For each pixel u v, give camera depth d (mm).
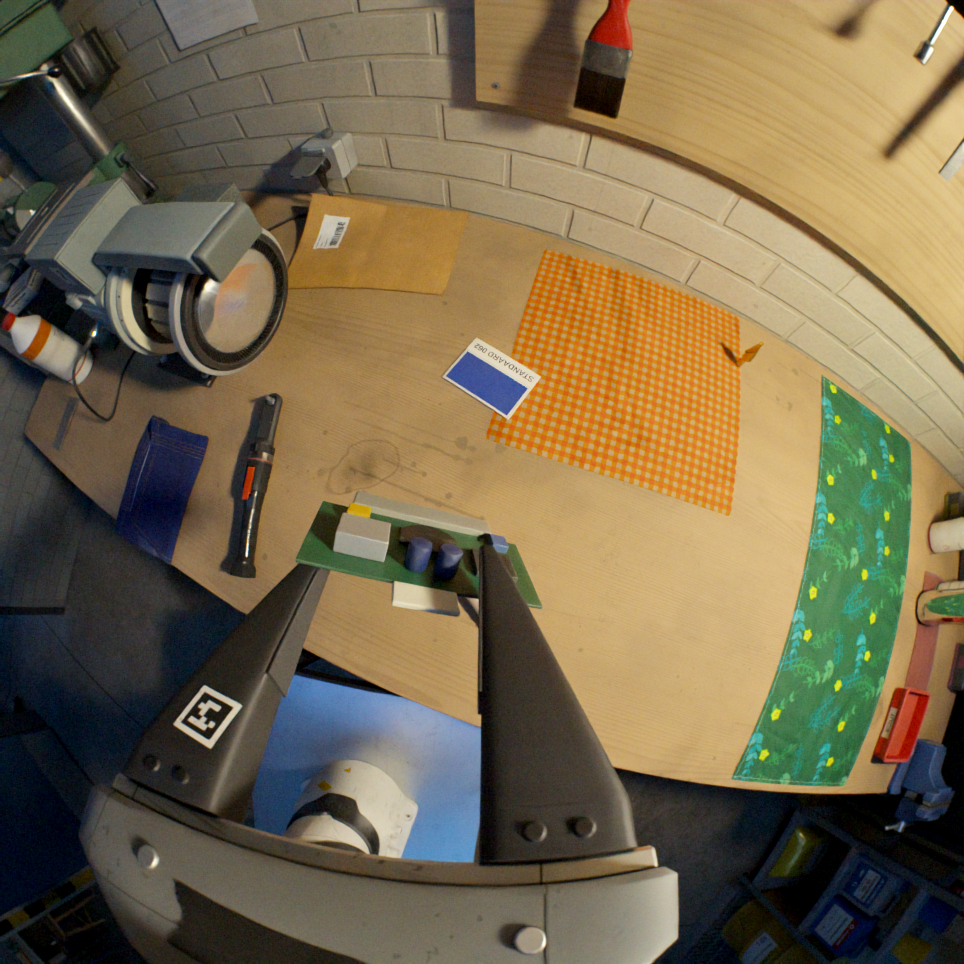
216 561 483
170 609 1338
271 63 320
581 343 536
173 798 60
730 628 452
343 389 529
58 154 442
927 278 238
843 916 423
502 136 420
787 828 980
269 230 586
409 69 332
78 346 517
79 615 1324
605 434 508
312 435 516
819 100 161
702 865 1057
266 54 301
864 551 463
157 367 554
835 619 443
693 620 457
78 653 1283
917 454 496
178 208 247
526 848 58
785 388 523
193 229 239
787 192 293
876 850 507
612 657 451
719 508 485
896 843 547
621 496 492
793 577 462
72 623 1314
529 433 510
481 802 69
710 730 424
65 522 1285
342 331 549
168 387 543
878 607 441
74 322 549
